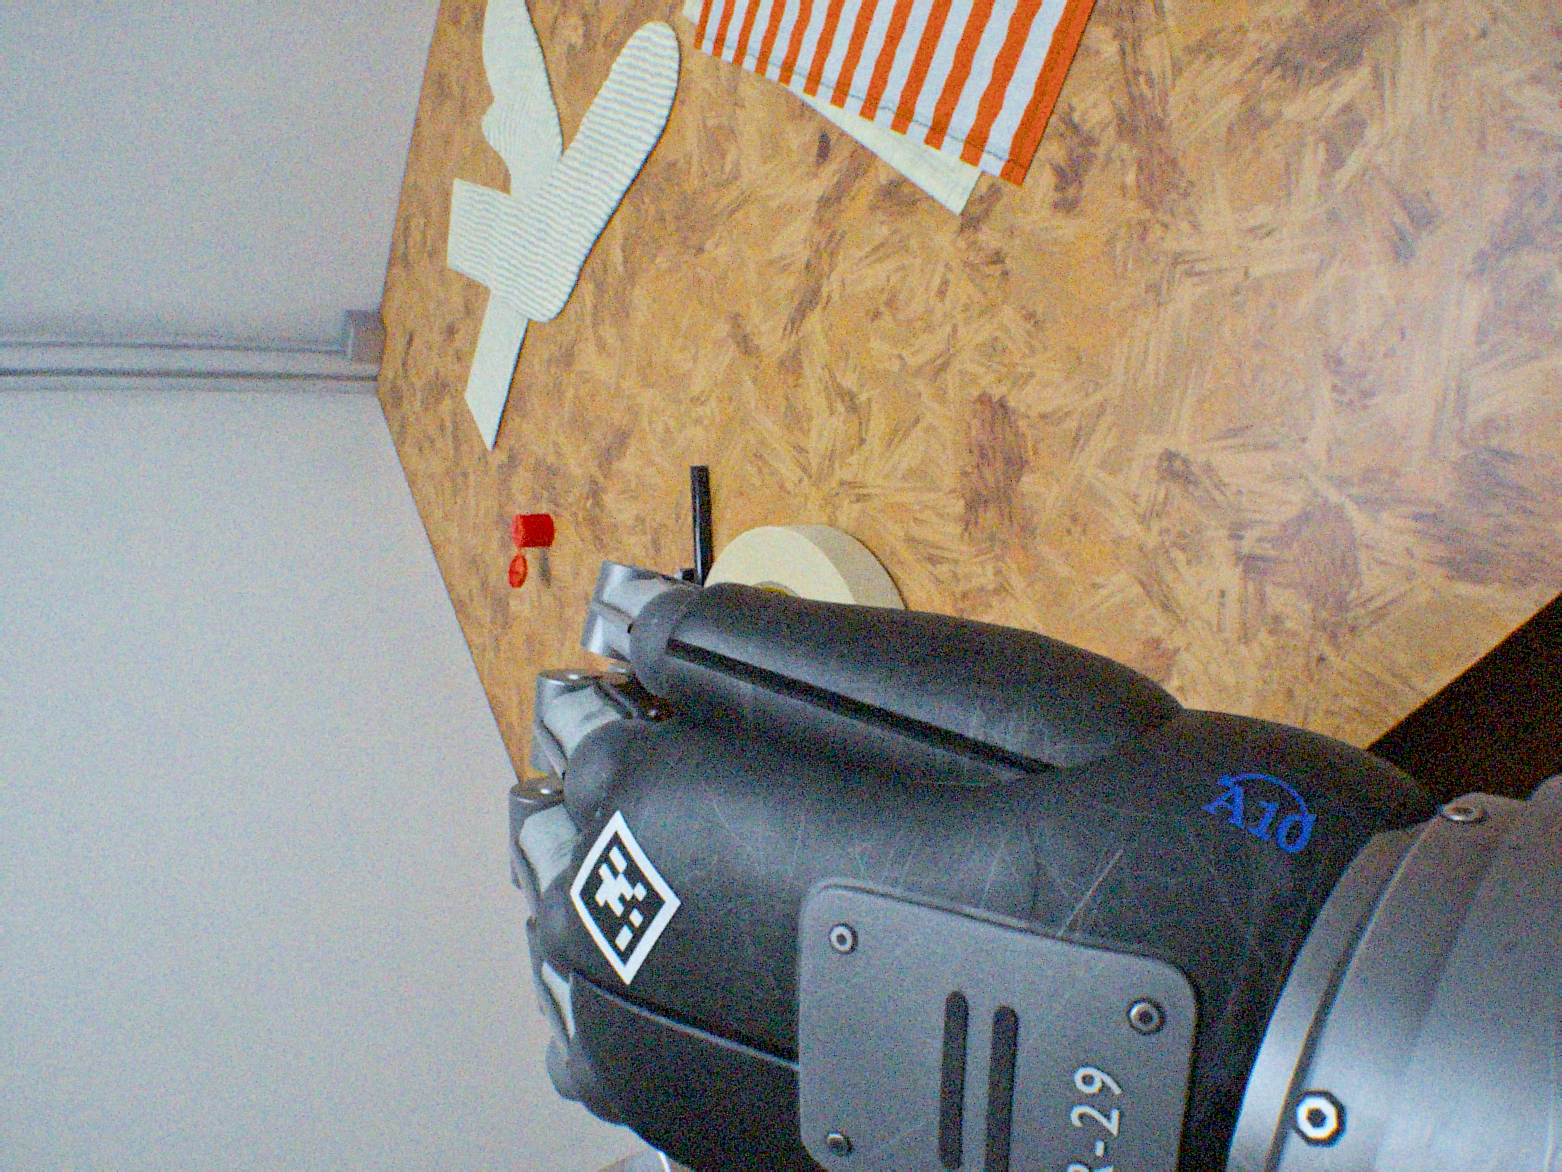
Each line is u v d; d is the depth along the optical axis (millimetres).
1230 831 83
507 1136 576
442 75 763
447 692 782
